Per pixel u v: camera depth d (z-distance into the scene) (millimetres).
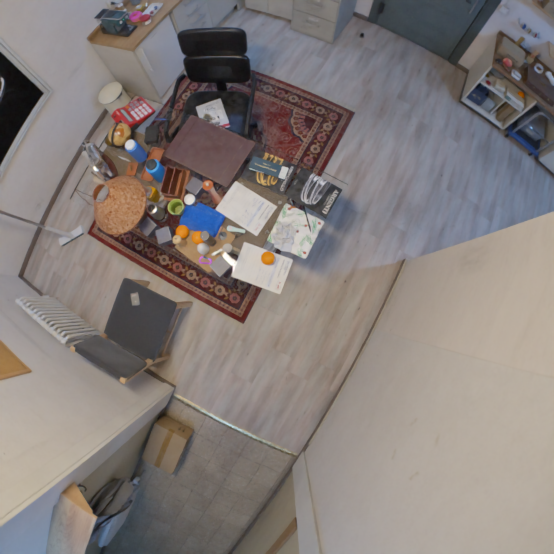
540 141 2822
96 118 2810
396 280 2703
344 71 2952
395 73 2959
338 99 2922
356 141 2885
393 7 2628
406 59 2980
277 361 2729
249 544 2251
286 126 2887
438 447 1050
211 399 2699
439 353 1460
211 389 2706
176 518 2584
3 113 1654
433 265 2081
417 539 785
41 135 2210
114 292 2766
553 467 499
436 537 716
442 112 2927
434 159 2880
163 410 2633
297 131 2883
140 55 2191
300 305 2767
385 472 1287
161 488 2615
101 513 1450
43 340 1972
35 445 1017
